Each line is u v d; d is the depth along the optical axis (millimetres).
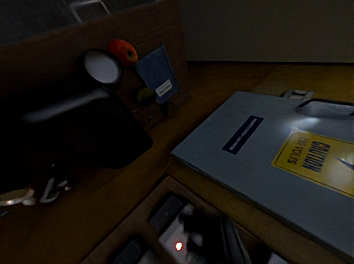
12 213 463
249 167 265
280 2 569
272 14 614
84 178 491
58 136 194
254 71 780
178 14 369
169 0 328
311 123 304
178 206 311
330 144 261
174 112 597
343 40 562
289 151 269
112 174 483
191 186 387
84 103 193
